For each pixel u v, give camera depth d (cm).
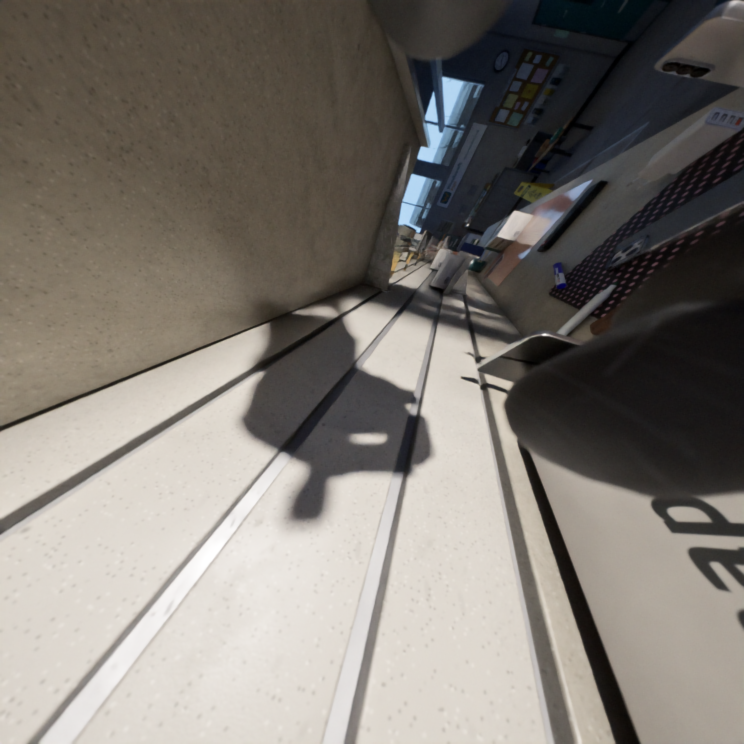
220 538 9.3
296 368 18.7
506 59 450.0
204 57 9.5
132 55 7.9
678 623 6.9
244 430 12.8
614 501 9.9
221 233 14.2
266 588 7.9
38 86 6.7
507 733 6.5
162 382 14.3
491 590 9.3
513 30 419.6
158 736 5.4
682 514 8.0
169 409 12.8
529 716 6.9
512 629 8.4
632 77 296.4
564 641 8.5
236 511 10.3
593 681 7.8
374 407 16.9
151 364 14.7
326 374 19.0
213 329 17.9
